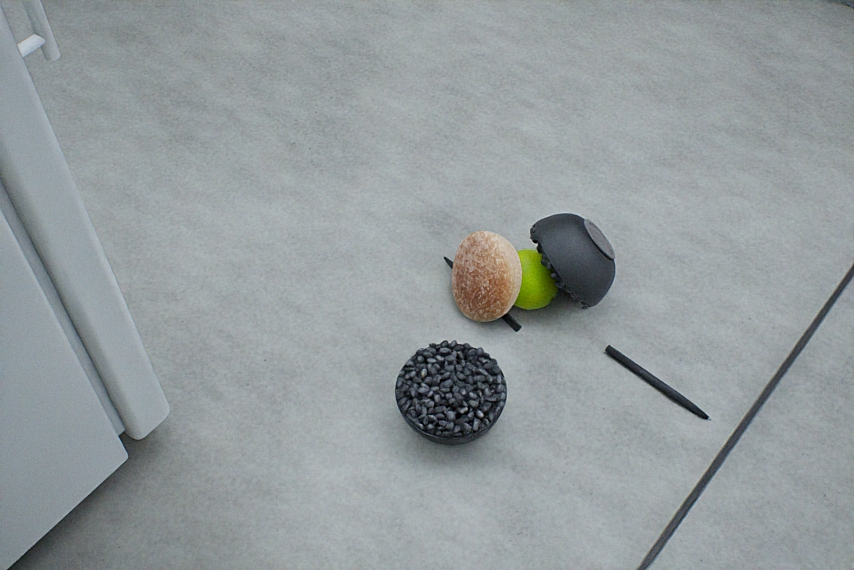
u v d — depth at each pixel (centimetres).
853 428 113.0
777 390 116.0
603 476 109.7
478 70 148.9
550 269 116.1
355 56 151.0
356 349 119.8
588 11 156.8
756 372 117.4
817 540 105.2
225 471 110.5
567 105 144.3
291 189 135.2
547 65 149.4
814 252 128.0
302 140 140.6
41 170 77.9
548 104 144.5
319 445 112.3
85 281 88.2
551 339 120.4
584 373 117.6
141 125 142.7
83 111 144.5
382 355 119.3
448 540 105.5
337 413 114.7
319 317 122.6
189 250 129.1
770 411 114.3
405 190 134.9
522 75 148.2
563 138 140.4
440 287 125.2
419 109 144.1
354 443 112.4
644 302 123.6
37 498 98.1
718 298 123.8
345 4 158.3
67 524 107.0
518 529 106.2
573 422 113.7
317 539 105.7
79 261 86.3
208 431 113.5
